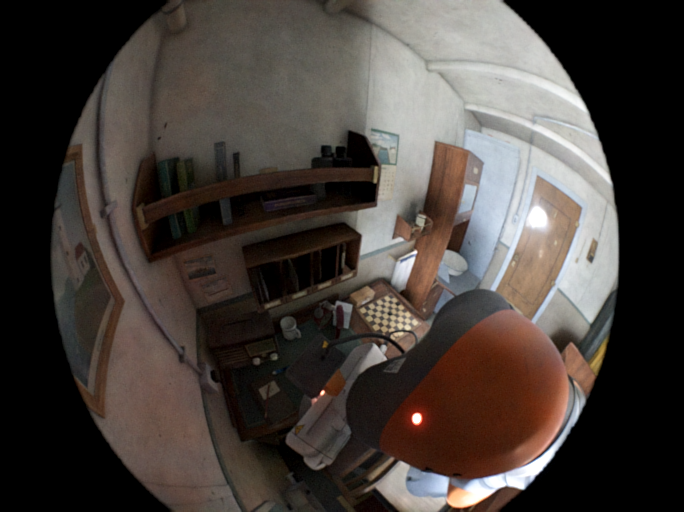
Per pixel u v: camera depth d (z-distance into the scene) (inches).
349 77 21.00
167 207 11.33
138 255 9.59
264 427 19.11
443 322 4.71
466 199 41.90
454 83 29.21
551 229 34.22
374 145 30.20
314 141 24.38
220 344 22.61
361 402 5.03
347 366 10.24
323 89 20.48
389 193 38.28
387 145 31.73
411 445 2.57
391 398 4.04
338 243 28.60
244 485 7.92
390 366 5.44
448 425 2.11
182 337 15.71
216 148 12.91
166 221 16.45
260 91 16.43
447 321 4.53
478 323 3.34
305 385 6.59
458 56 16.37
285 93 18.30
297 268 33.44
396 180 37.75
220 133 16.58
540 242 40.96
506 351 2.11
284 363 29.68
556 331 30.14
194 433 7.84
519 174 44.25
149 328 9.02
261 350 26.88
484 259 53.03
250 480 9.83
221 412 16.56
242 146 19.19
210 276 24.32
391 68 22.81
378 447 3.77
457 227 57.30
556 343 28.61
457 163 35.41
